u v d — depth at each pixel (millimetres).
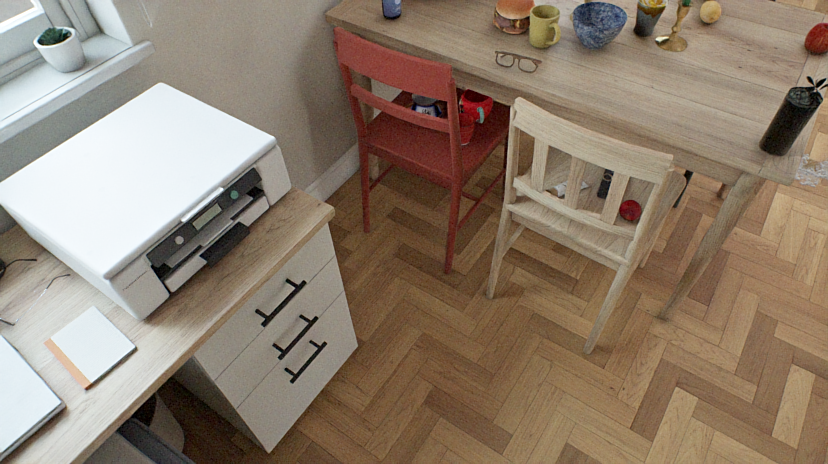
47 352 1012
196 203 1029
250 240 1168
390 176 2330
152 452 1141
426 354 1792
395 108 1542
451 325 1858
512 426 1631
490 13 1713
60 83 1203
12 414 916
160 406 1468
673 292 1728
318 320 1437
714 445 1575
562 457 1569
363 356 1796
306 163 2059
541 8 1549
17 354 989
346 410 1681
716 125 1336
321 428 1648
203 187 1048
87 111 1269
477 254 2047
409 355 1792
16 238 1195
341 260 2053
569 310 1879
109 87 1288
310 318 1395
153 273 1009
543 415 1649
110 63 1246
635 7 1705
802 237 2043
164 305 1069
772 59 1503
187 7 1369
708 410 1640
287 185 1229
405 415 1665
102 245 964
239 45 1556
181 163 1094
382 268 2022
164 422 1483
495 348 1797
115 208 1021
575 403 1669
